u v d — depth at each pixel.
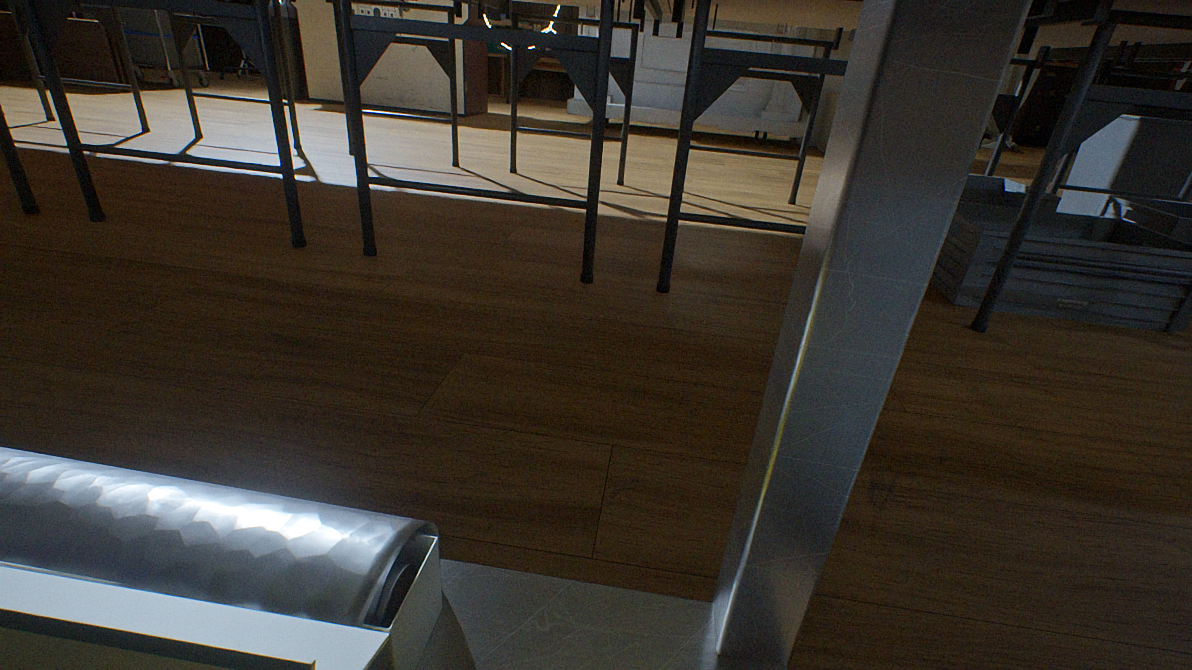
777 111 4.433
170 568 0.265
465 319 1.250
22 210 1.643
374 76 4.497
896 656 0.606
